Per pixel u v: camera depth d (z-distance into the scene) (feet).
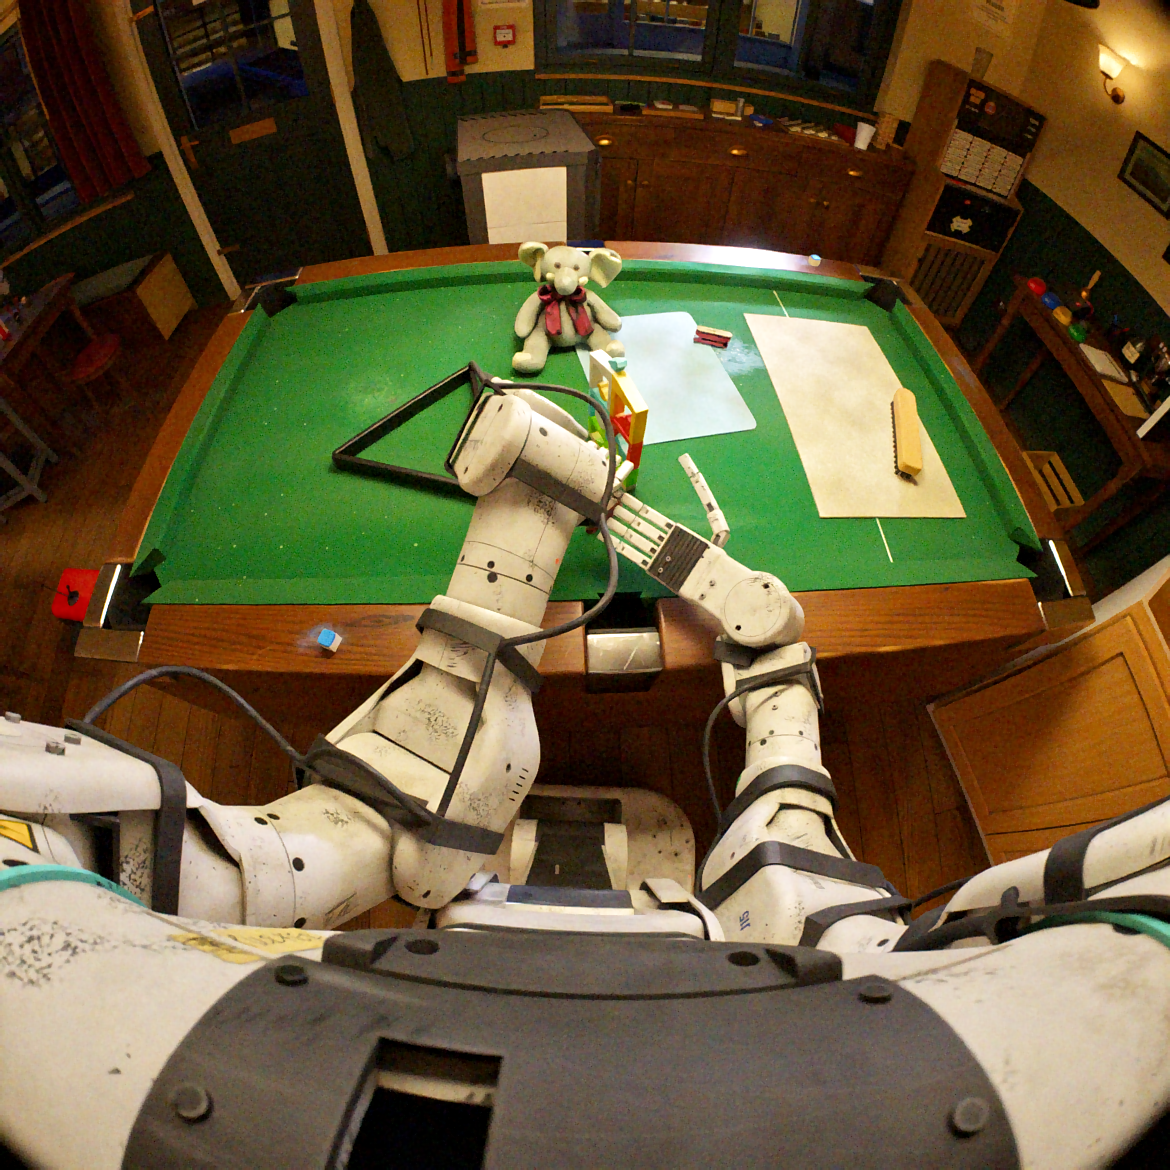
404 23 4.515
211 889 0.545
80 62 2.947
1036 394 6.140
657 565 2.172
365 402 3.060
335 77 5.032
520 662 1.152
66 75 2.944
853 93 5.453
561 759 4.435
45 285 6.199
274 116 5.384
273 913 0.623
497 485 1.213
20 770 0.301
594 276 3.018
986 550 2.547
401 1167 0.303
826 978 0.230
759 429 2.946
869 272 3.792
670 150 5.691
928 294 7.129
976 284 6.716
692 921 0.950
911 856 3.846
